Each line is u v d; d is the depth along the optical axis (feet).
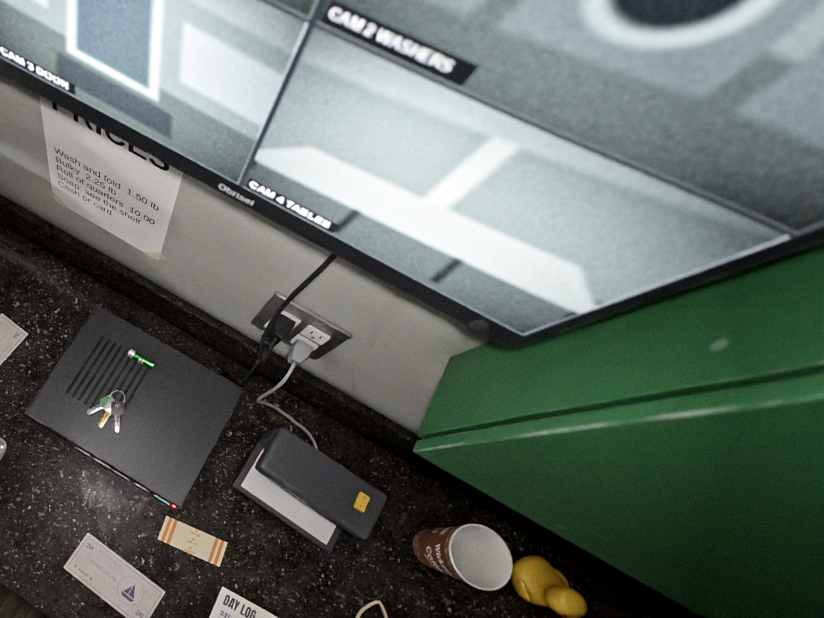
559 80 0.716
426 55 0.775
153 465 2.539
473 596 2.585
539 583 2.498
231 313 2.548
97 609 2.484
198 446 2.579
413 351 1.958
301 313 2.146
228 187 1.290
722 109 0.658
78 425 2.584
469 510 2.717
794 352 0.849
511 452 1.384
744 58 0.610
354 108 0.909
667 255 0.842
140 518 2.627
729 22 0.592
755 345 0.910
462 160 0.882
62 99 1.361
